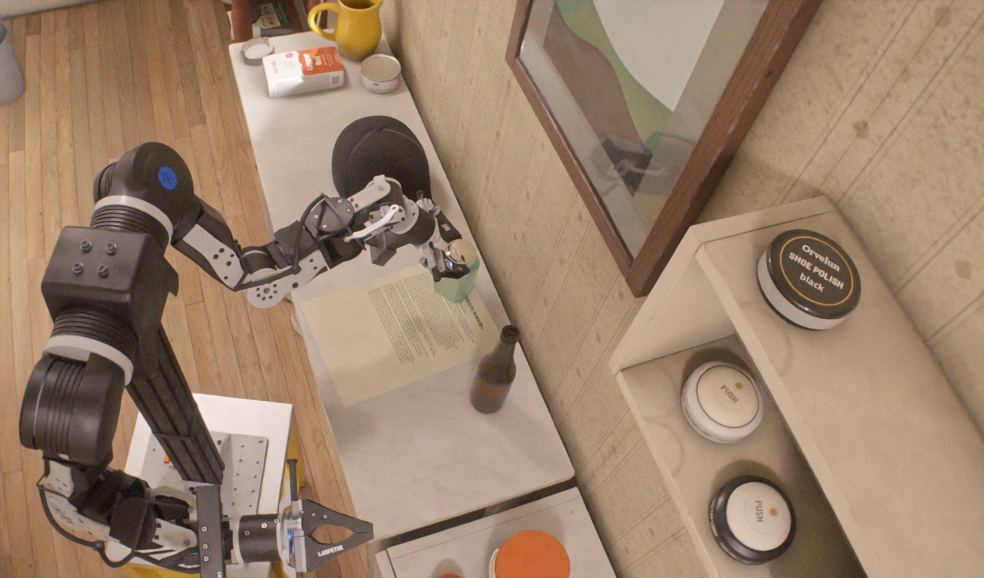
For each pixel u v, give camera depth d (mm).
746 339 508
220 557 775
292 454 1703
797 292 493
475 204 1419
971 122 443
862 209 553
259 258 1076
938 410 487
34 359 1986
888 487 450
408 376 1253
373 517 1121
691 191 724
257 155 1456
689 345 719
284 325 2163
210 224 972
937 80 459
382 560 1109
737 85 621
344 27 1554
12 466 1819
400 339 1288
